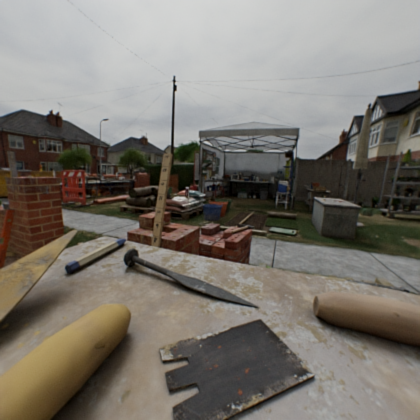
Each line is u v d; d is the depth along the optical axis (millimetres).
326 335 133
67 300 164
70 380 80
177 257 272
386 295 183
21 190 1609
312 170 7968
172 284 203
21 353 113
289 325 144
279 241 2861
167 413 86
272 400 93
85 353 89
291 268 1987
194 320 150
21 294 133
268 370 106
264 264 1920
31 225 1664
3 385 70
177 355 115
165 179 1061
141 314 154
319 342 127
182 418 83
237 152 8968
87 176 7036
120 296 176
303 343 127
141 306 164
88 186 7242
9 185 1686
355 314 133
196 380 100
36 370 75
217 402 90
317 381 102
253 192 8825
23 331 129
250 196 8414
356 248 2548
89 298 169
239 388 96
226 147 9150
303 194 8258
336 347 124
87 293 177
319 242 2782
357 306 135
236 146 8963
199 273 229
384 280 1520
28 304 155
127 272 223
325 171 7771
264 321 149
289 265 2059
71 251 272
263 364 110
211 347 122
